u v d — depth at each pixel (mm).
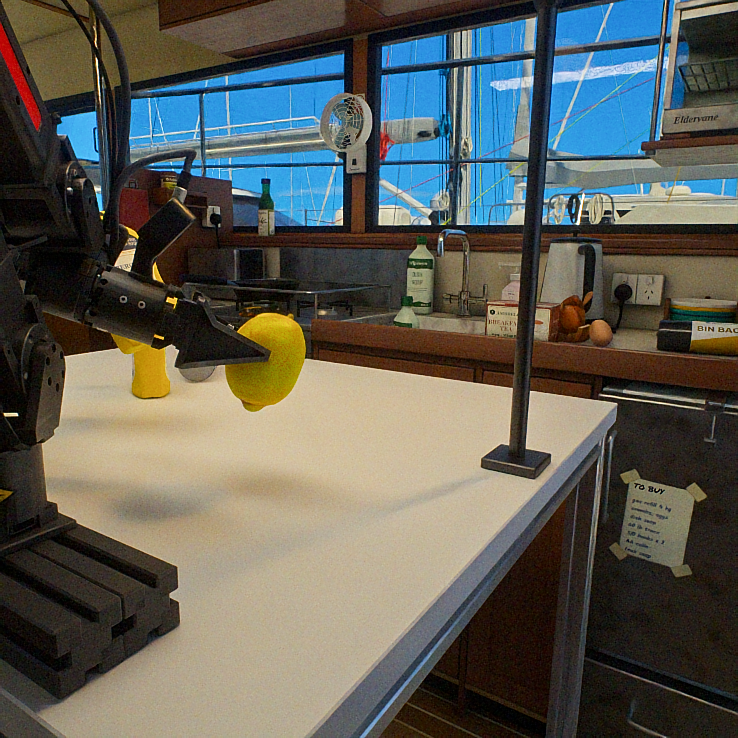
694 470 1026
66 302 500
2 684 324
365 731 369
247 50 2099
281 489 588
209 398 927
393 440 742
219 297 2078
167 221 514
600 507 1085
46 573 358
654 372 1072
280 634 369
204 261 2083
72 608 336
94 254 530
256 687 325
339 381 1058
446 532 505
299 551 470
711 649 1057
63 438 728
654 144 1245
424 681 1540
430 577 436
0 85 366
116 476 613
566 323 1276
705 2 1167
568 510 957
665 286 1480
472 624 1375
